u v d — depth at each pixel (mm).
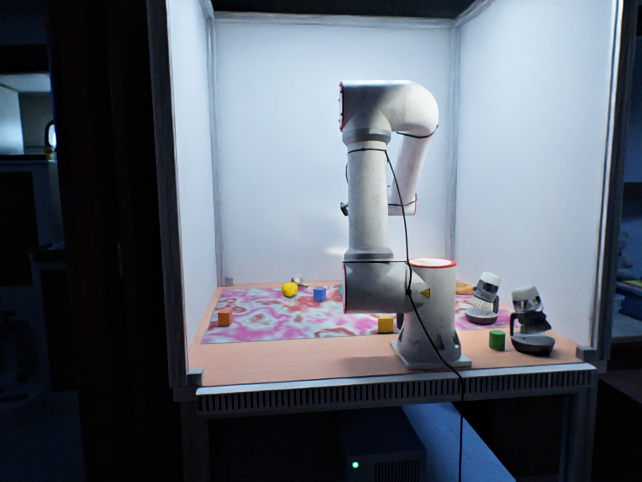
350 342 1170
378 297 998
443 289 1000
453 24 1756
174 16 1057
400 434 1435
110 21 997
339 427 1479
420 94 1027
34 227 2507
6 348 2362
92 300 1058
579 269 1128
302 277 1743
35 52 2196
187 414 949
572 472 1085
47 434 2138
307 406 935
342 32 1738
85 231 1035
